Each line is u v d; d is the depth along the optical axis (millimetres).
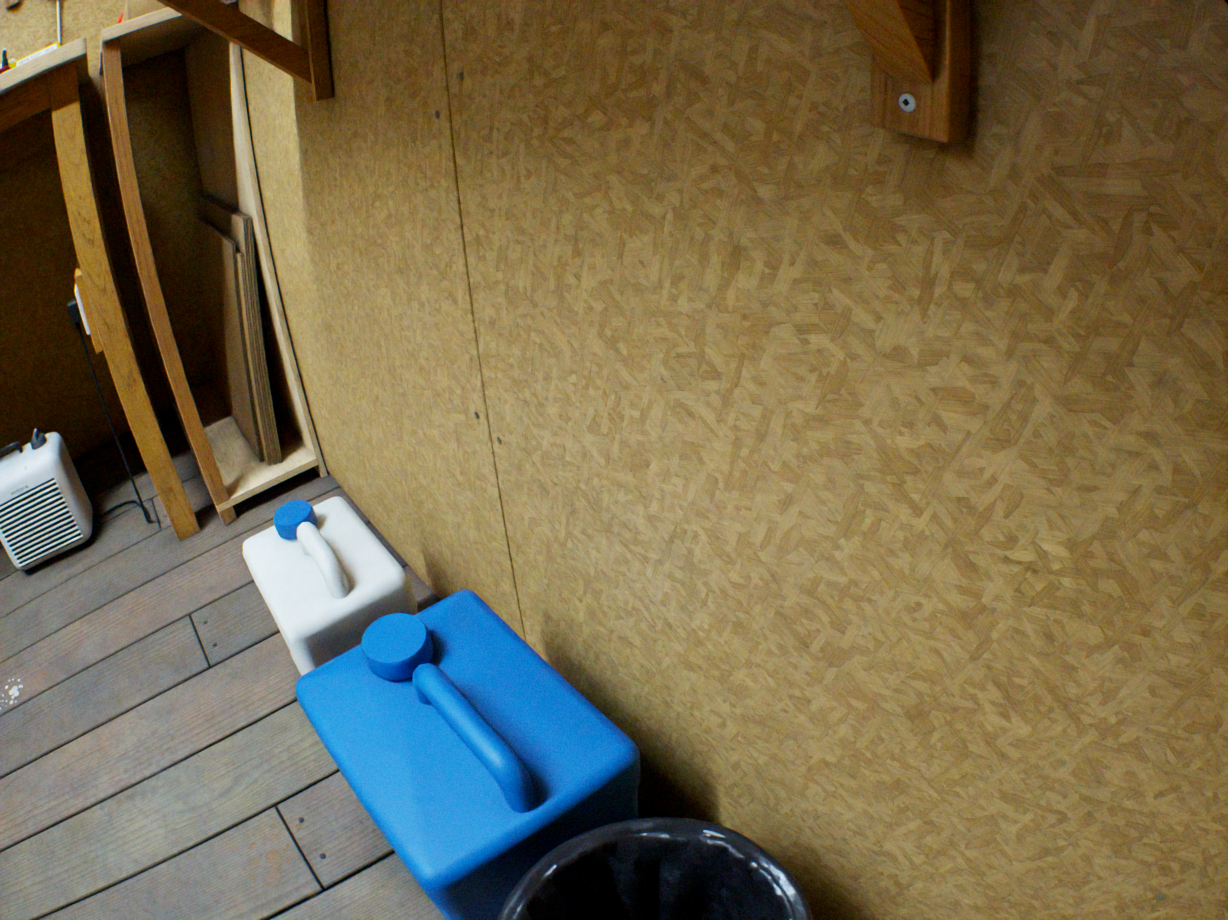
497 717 506
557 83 363
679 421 411
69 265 1184
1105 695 242
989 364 243
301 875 637
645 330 401
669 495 449
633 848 433
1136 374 192
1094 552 231
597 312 428
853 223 266
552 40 348
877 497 317
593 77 339
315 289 887
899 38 175
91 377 1333
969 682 309
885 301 271
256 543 741
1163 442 191
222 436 1326
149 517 1176
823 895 505
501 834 426
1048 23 158
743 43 261
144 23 674
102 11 937
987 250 223
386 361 762
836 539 350
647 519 480
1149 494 202
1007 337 232
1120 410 202
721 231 325
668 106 312
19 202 1022
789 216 290
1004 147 198
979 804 328
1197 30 113
